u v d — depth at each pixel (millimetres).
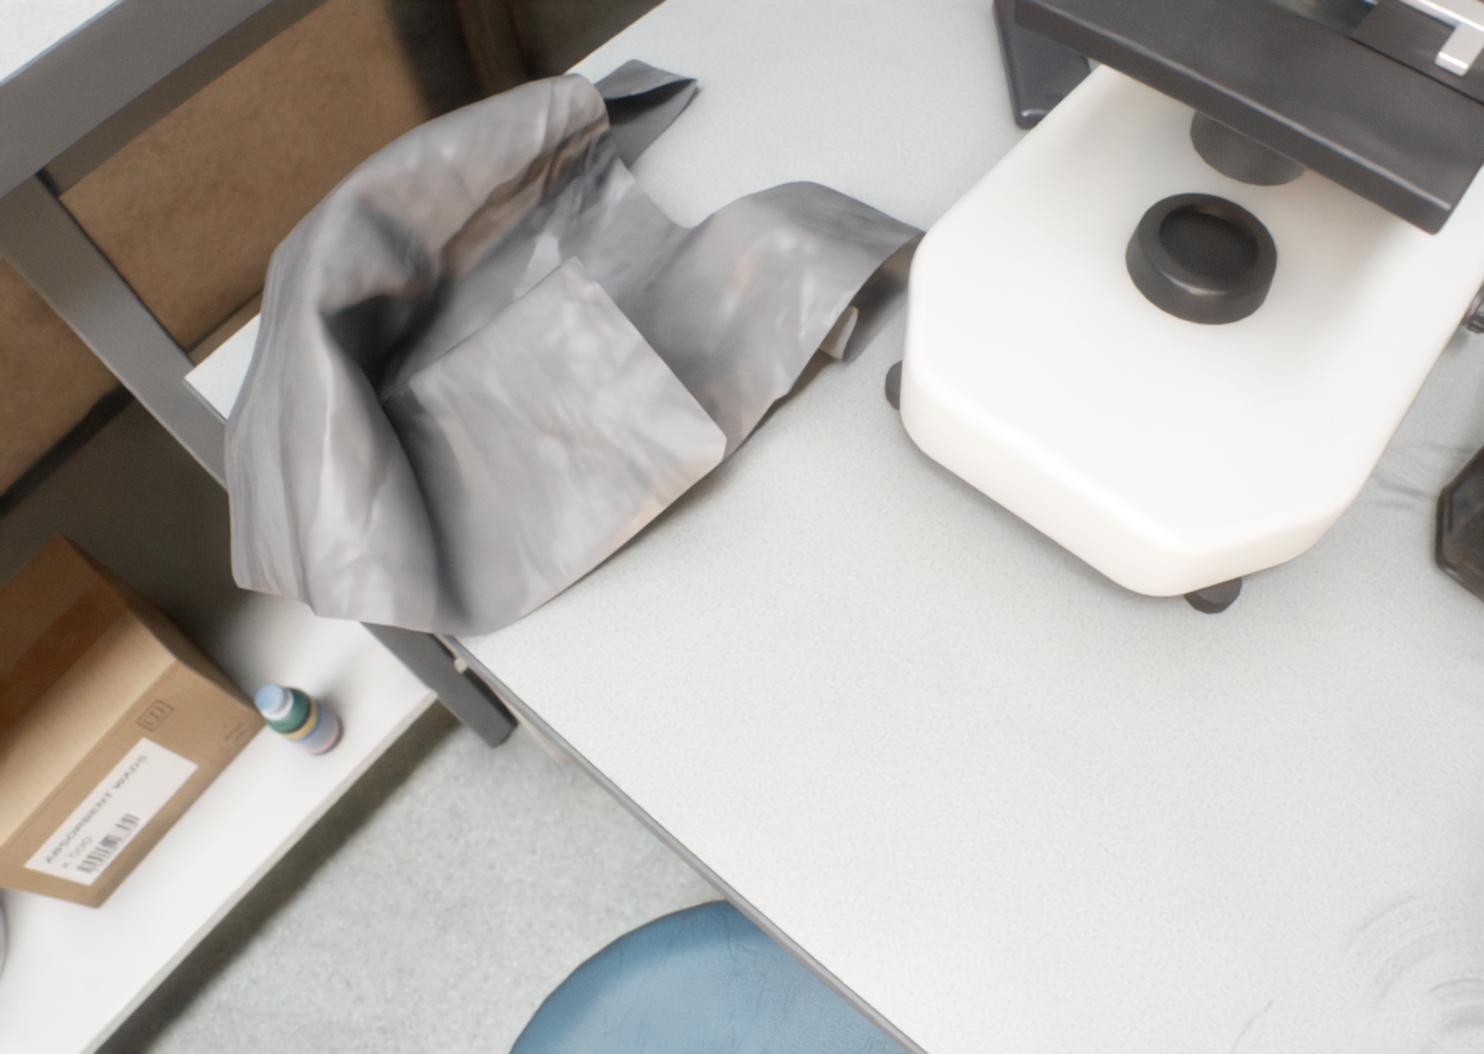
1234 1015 331
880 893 359
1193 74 273
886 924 354
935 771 377
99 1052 1024
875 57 555
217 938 1076
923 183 508
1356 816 358
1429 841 351
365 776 1152
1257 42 278
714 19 579
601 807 1122
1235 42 278
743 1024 554
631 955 580
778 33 569
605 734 392
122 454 1107
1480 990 327
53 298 455
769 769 382
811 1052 545
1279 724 376
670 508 434
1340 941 339
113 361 501
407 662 899
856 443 442
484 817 1123
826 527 425
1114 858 359
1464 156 254
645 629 410
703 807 377
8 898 886
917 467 435
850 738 385
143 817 866
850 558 418
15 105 363
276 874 1106
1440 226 252
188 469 1091
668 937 584
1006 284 403
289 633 993
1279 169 326
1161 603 401
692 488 437
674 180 520
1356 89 268
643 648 406
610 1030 557
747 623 408
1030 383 381
